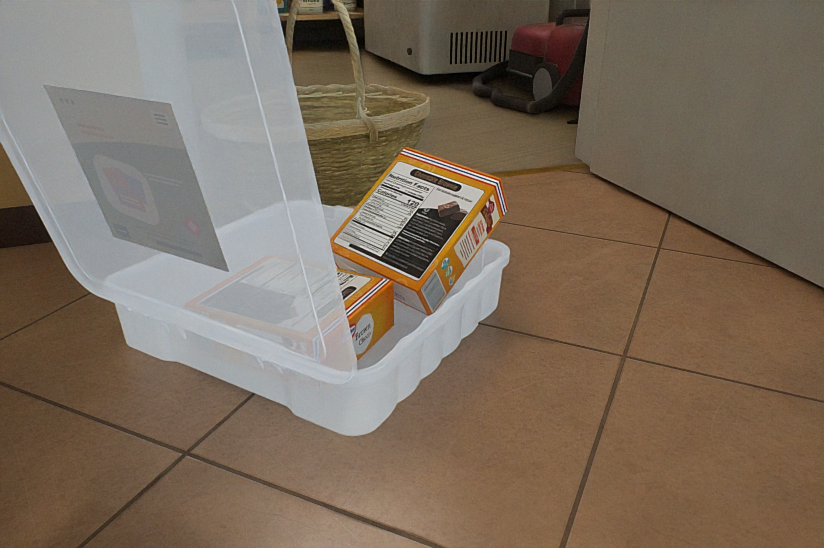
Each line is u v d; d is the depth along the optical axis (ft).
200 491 1.820
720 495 1.811
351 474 1.883
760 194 3.116
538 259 3.199
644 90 3.767
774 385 2.272
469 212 2.592
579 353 2.452
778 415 2.124
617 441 2.012
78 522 1.718
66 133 1.807
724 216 3.347
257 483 1.849
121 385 2.263
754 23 3.002
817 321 2.668
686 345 2.503
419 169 2.798
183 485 1.841
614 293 2.883
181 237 1.816
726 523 1.721
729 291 2.903
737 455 1.955
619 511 1.759
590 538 1.678
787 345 2.504
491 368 2.363
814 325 2.639
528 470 1.899
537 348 2.483
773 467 1.909
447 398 2.204
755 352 2.460
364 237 2.674
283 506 1.773
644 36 3.699
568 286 2.942
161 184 1.714
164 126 1.564
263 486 1.839
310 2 9.235
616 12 3.892
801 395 2.221
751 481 1.859
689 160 3.518
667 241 3.402
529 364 2.386
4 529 1.695
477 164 4.618
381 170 3.710
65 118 1.765
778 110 2.953
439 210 2.641
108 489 1.825
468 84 7.388
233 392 2.230
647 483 1.852
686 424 2.084
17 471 1.886
